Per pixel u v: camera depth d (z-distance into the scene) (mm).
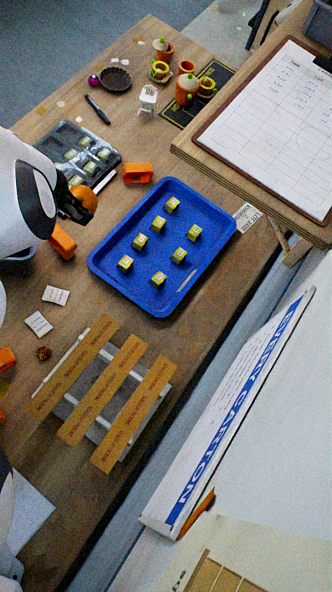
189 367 1094
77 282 1130
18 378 1011
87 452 975
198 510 395
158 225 1196
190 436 654
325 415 290
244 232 1281
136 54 1492
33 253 989
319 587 181
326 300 476
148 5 2817
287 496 266
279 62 760
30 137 1282
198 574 306
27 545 886
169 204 1230
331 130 716
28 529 897
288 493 267
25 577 865
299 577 198
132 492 920
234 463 405
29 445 960
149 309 1101
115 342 1085
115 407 1010
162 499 549
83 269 1147
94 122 1345
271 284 1016
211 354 1259
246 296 1423
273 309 762
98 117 1355
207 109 693
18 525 896
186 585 313
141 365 1060
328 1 852
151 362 1082
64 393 963
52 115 1327
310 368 380
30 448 958
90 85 1401
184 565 342
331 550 189
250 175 652
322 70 772
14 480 927
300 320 527
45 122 1312
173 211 1247
